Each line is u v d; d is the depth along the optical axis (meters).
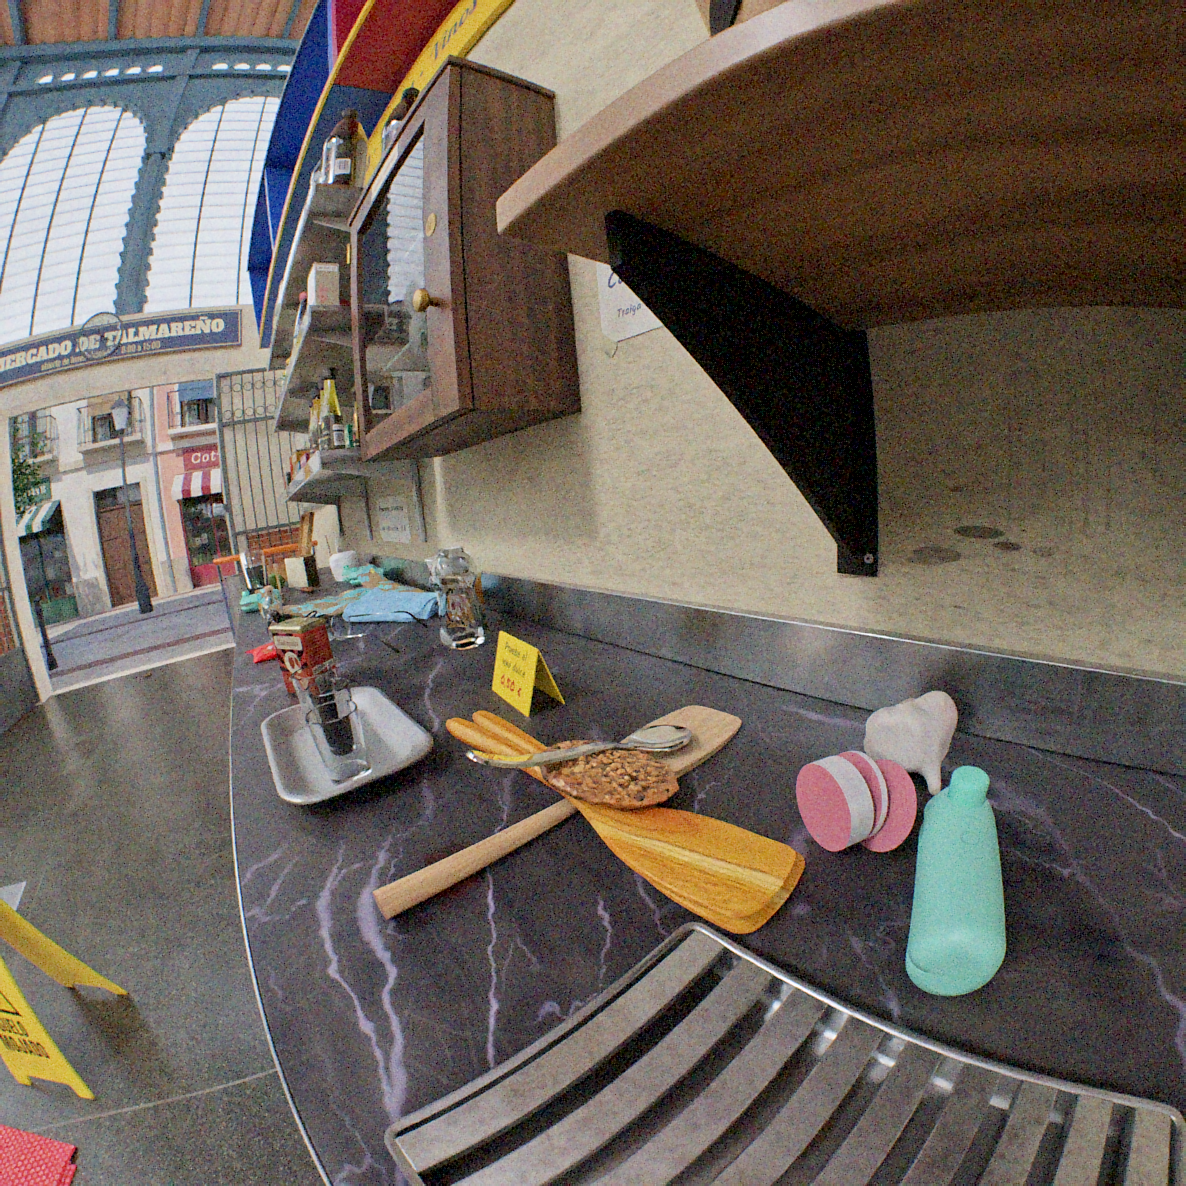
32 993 0.381
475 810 0.292
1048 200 0.099
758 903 0.177
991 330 0.242
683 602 0.507
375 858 0.244
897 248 0.174
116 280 2.611
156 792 1.571
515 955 0.180
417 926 0.195
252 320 3.570
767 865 0.204
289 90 1.015
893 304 0.250
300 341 0.826
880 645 0.347
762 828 0.251
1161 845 0.130
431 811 0.292
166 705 2.587
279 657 0.503
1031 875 0.162
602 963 0.174
